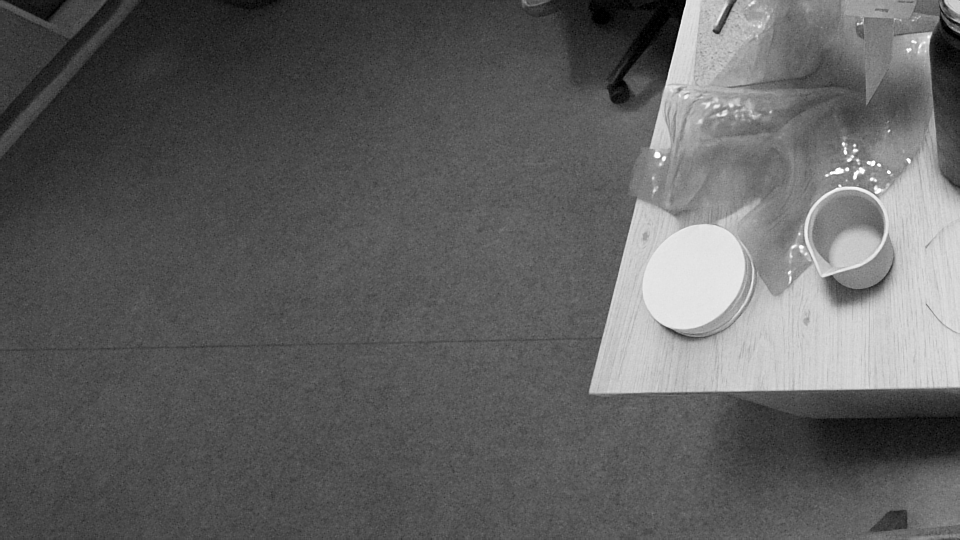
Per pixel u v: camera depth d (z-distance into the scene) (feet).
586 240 4.769
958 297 1.948
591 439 4.004
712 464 3.871
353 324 4.551
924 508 3.656
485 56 5.885
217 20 6.448
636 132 5.277
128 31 6.462
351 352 4.439
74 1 6.256
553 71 5.718
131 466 4.135
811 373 1.860
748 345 1.919
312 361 4.425
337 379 4.342
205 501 3.984
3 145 5.688
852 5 1.654
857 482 3.755
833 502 3.709
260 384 4.365
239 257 4.925
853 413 3.562
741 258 1.946
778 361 1.887
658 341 1.948
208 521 3.920
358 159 5.352
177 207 5.228
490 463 3.974
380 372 4.345
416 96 5.684
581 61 5.757
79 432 4.283
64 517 3.998
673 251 1.977
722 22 2.610
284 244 4.957
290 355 4.462
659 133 2.374
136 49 6.307
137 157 5.551
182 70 6.096
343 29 6.232
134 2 6.660
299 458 4.081
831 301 1.973
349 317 4.582
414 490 3.924
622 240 4.746
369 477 3.986
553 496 3.845
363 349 4.444
